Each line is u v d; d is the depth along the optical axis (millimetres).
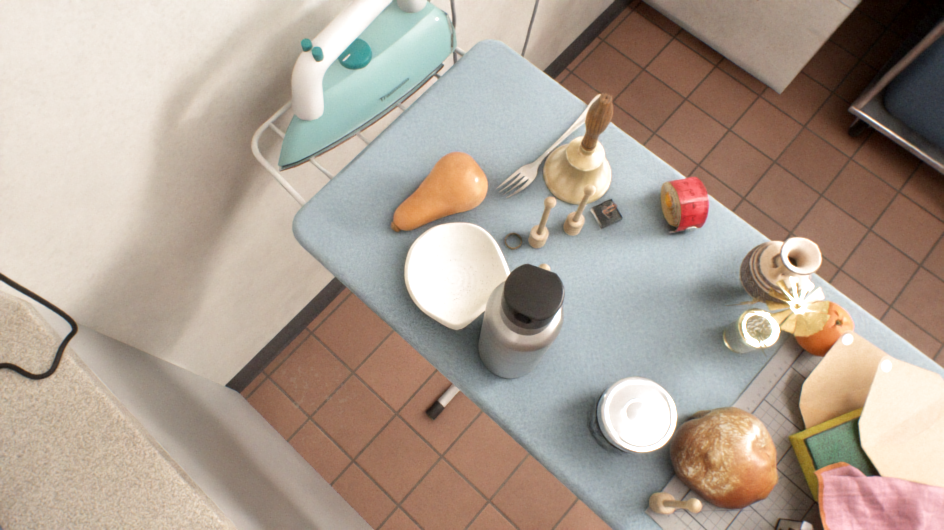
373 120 816
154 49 693
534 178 773
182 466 746
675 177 775
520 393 696
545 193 769
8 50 570
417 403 1582
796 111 1828
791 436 656
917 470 625
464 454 1544
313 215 763
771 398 689
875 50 1890
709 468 619
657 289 731
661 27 1921
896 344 709
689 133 1809
